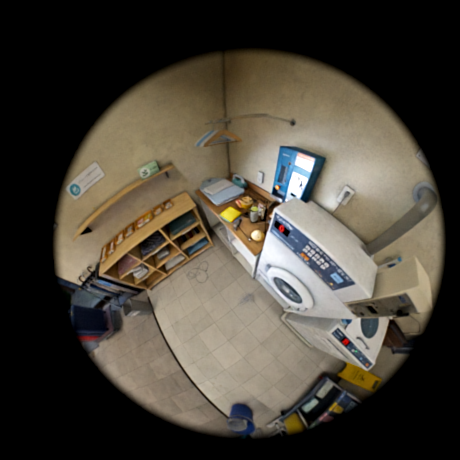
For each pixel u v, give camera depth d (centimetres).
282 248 51.2
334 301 37.5
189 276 146.4
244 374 78.4
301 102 31.3
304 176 52.9
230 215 93.9
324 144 42.3
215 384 67.4
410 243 24.9
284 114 43.9
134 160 52.9
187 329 105.8
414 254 23.3
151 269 112.6
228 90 47.1
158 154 65.7
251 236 85.4
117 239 72.8
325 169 52.5
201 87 37.5
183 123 58.5
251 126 67.5
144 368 58.3
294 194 69.9
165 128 52.2
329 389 45.7
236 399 56.0
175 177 95.0
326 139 39.4
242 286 143.4
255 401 54.6
